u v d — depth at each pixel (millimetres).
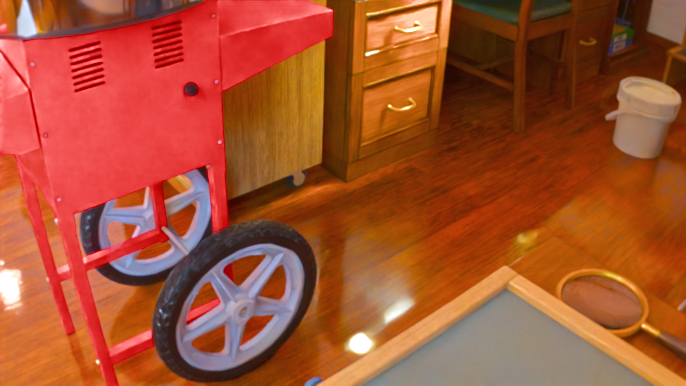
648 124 2281
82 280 1079
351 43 1874
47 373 1368
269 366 1452
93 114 960
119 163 1032
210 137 1137
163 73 1015
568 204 2071
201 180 1614
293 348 1505
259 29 1105
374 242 1866
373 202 2038
